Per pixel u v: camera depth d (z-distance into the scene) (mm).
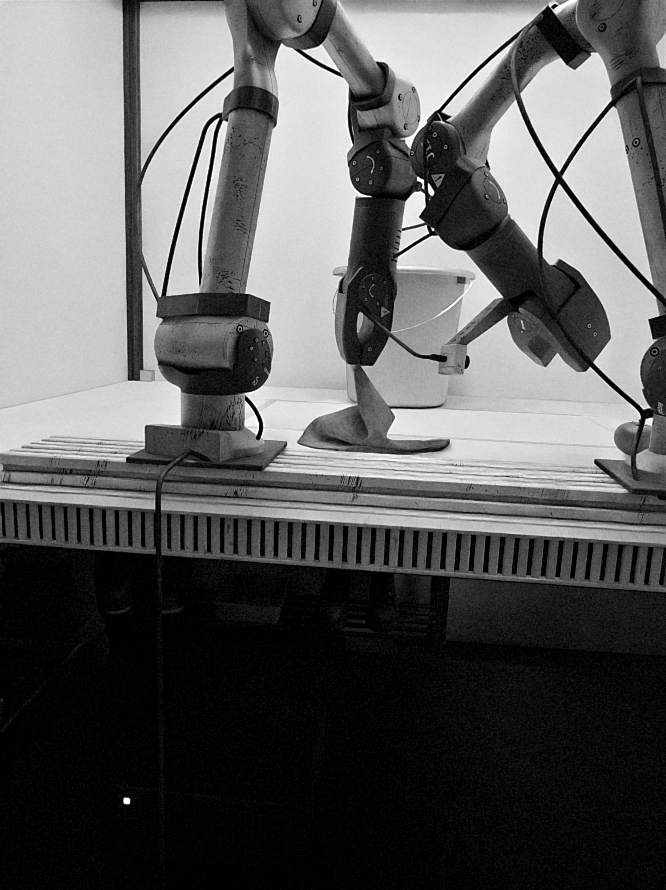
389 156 851
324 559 630
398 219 893
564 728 1451
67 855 1063
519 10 1494
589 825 1170
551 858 1094
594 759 1350
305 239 1635
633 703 1557
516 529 617
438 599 1992
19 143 1189
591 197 1548
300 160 1603
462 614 2328
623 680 1657
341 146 1587
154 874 1034
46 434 966
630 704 1552
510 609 2310
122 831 1062
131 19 1557
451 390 1662
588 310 849
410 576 2318
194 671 1626
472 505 649
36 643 1728
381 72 829
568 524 631
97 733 1374
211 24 1569
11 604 1774
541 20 703
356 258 904
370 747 1364
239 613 2080
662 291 652
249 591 2311
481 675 1658
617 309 1586
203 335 668
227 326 656
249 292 1672
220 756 1127
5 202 1159
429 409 1387
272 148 1605
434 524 623
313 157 1598
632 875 1065
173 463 621
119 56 1557
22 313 1231
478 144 795
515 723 1463
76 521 653
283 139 1598
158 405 1298
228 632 2350
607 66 660
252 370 664
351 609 2230
